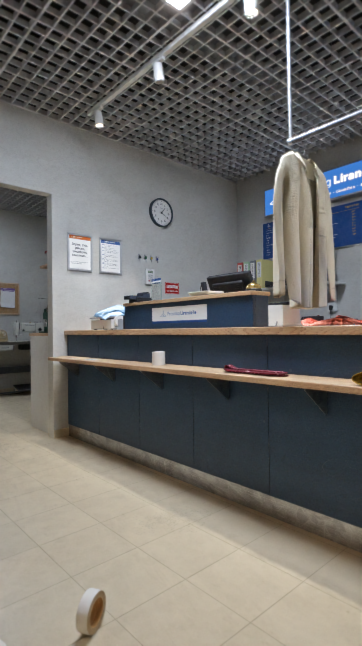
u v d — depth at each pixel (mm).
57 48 2652
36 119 3429
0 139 3229
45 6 2303
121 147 3996
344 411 1688
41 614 1312
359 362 1641
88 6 2339
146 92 3188
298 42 2638
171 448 2514
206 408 2287
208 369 2148
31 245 6413
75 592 1420
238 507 2076
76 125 3659
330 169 4110
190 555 1642
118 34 2544
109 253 3867
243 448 2088
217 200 4904
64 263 3568
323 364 1758
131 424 2835
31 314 6388
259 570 1533
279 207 1848
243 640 1190
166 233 4356
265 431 1986
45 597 1395
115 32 2529
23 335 6297
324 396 1731
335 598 1368
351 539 1671
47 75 2962
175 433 2486
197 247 4661
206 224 4768
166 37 2599
